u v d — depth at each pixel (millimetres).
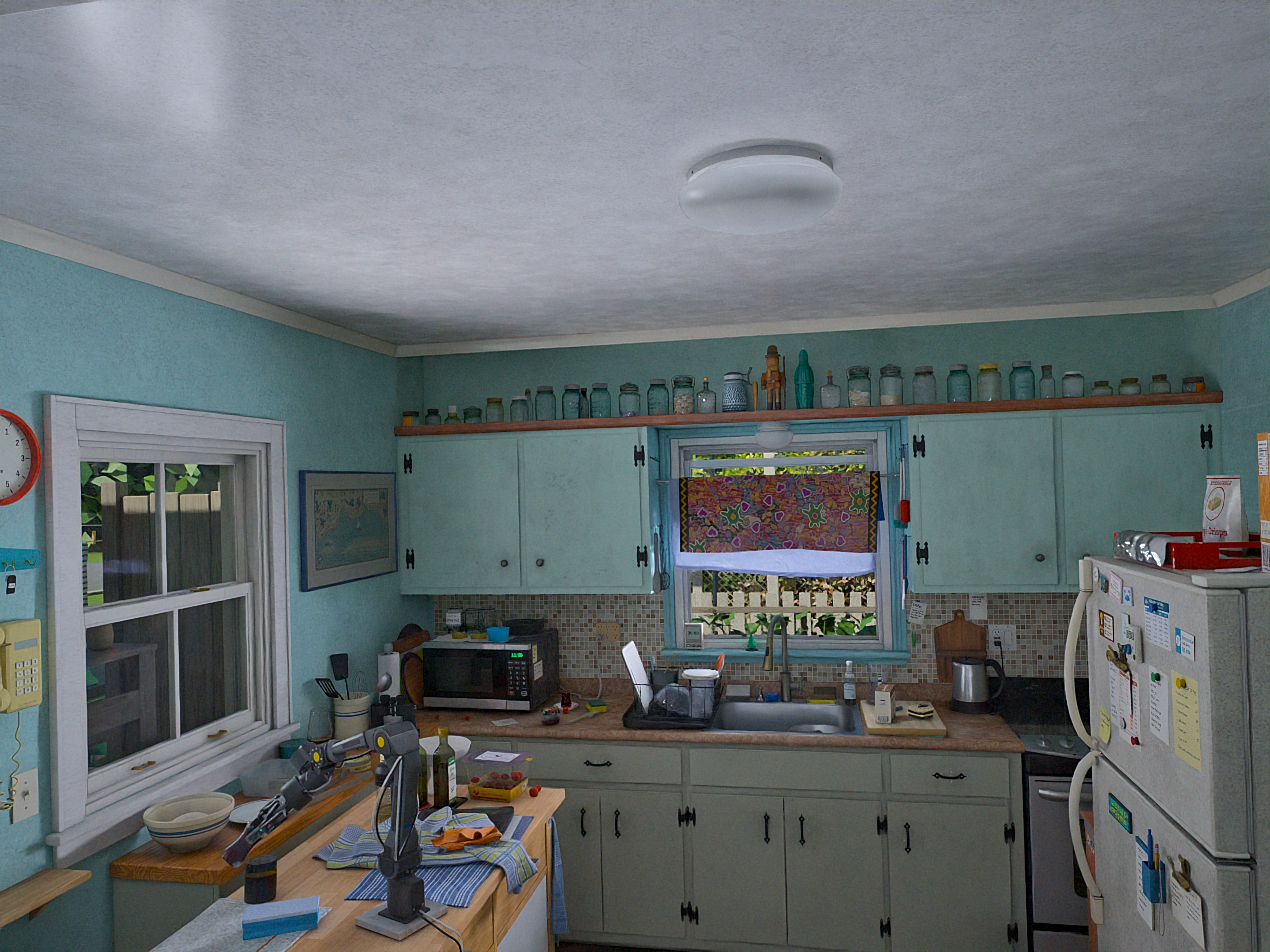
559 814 3577
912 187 2041
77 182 1861
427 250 2463
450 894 2163
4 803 2049
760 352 4049
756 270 2802
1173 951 1872
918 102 1579
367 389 3808
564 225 2263
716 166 1811
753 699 3975
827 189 1810
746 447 4071
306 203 2036
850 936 3350
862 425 3946
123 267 2442
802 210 1848
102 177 1837
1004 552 3536
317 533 3357
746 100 1551
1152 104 1616
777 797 3407
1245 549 2165
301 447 3298
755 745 3438
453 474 3997
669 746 3504
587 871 3553
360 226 2224
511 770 3632
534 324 3624
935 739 3297
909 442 3620
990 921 3253
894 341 3933
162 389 2593
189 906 2307
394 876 2005
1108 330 3761
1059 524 3506
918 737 3334
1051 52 1405
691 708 3559
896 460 3916
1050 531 3503
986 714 3629
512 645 3809
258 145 1691
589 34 1310
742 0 1229
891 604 3918
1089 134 1751
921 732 3351
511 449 3944
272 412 3125
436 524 4012
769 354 3748
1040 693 3793
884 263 2757
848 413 3644
